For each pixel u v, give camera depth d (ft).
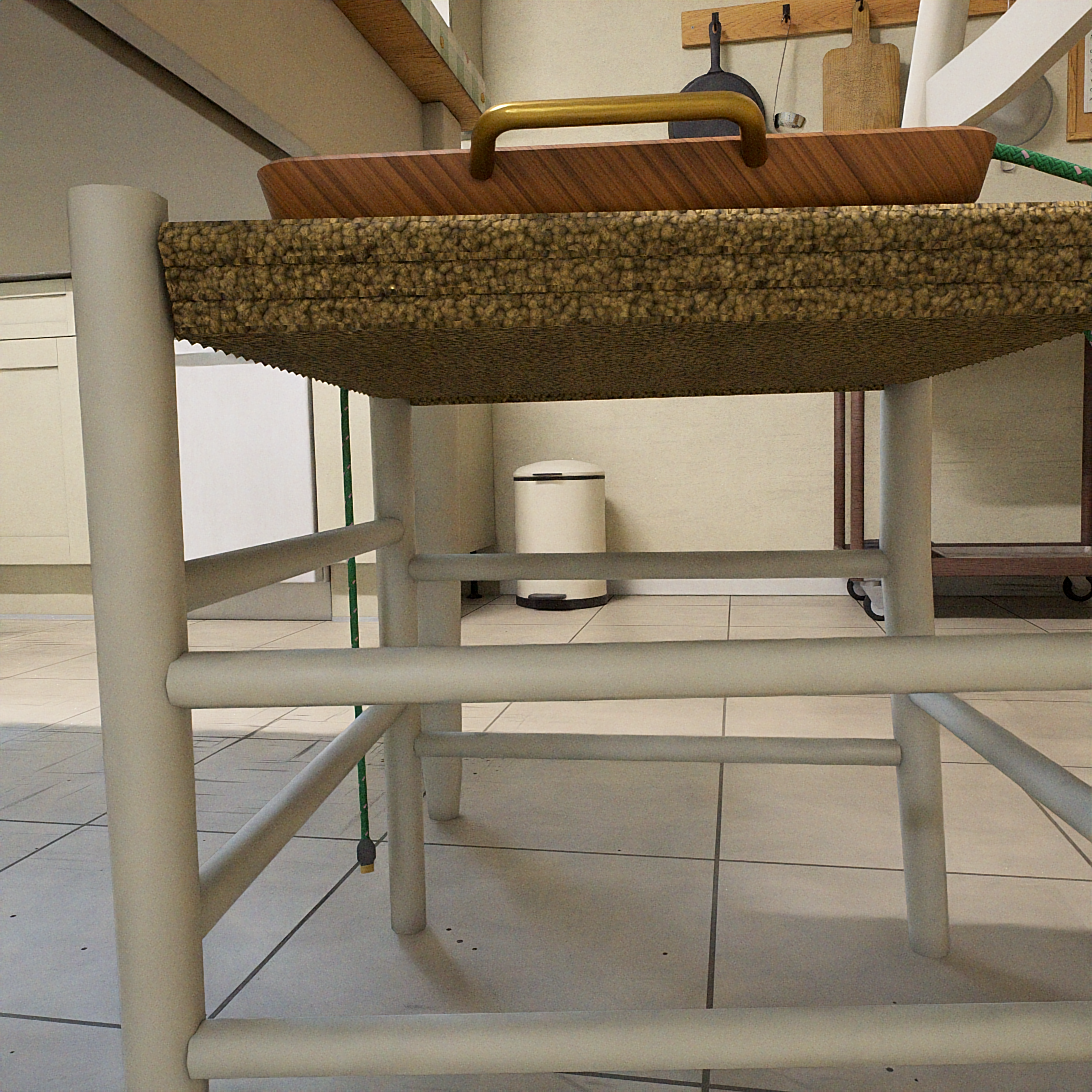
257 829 1.465
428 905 2.645
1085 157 8.011
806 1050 1.140
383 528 2.209
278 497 7.557
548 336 1.289
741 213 1.076
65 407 7.900
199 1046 1.150
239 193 2.593
